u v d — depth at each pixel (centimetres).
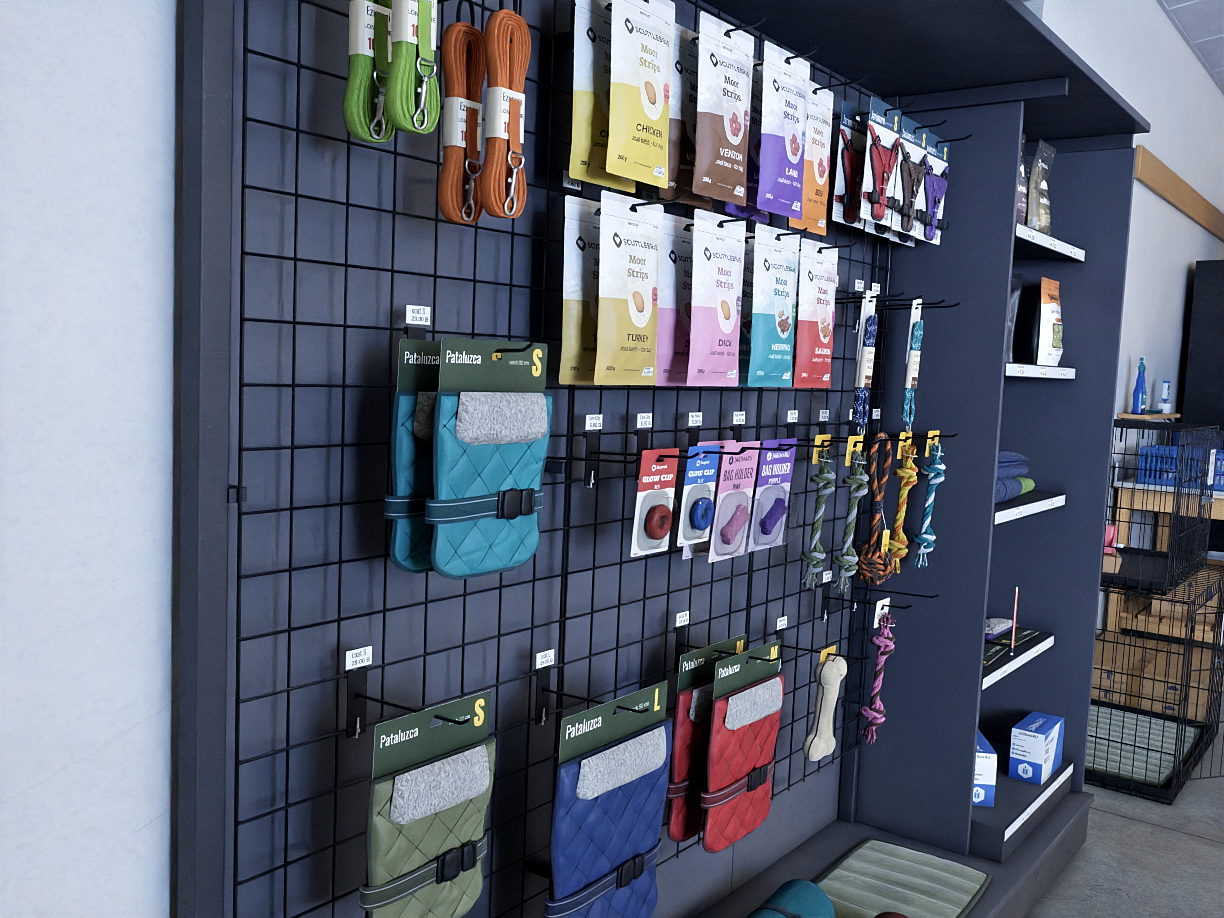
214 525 125.4
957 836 265.8
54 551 118.2
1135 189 495.6
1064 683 310.0
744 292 192.6
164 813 131.6
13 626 115.5
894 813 275.7
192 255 122.1
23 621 116.3
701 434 214.9
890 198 224.3
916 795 271.9
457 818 137.5
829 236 251.4
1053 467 309.3
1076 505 305.9
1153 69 503.1
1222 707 451.7
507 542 140.7
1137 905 276.9
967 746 263.3
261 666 137.3
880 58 233.9
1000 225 253.0
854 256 262.8
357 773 151.5
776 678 201.3
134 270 122.6
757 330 185.9
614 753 160.6
